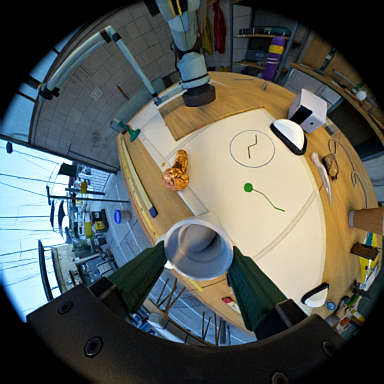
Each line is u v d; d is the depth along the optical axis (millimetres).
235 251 65
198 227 118
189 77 109
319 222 92
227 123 193
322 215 88
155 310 451
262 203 160
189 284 197
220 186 192
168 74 442
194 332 794
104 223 1724
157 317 394
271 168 154
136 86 545
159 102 185
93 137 750
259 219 160
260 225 158
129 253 1423
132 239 1380
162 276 1128
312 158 102
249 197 171
